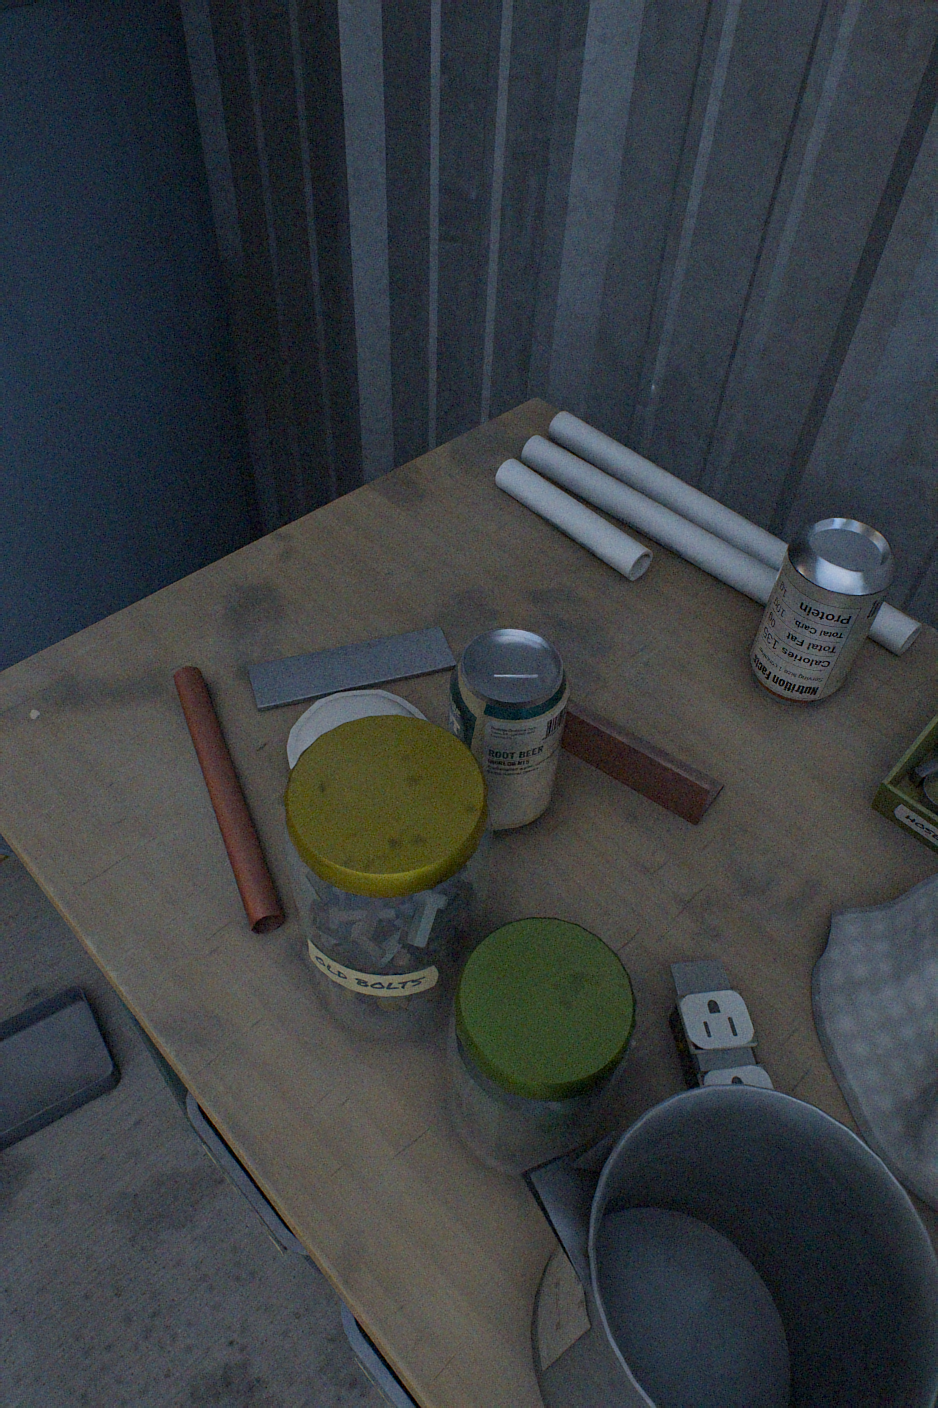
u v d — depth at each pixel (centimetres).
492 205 92.0
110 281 76.7
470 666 51.8
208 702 63.4
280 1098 48.4
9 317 72.7
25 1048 135.3
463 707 51.4
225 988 52.1
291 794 41.1
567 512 76.1
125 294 78.5
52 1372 111.3
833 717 65.9
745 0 66.2
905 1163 46.1
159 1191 124.1
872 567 58.5
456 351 107.5
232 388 99.6
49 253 71.8
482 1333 42.2
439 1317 42.5
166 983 52.2
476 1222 45.0
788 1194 37.1
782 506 83.8
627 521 77.6
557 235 84.8
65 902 55.2
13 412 77.6
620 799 61.0
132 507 90.2
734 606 72.9
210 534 101.4
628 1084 49.4
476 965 40.5
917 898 51.7
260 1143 47.0
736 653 69.6
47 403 78.6
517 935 41.5
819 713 66.1
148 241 78.5
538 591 73.4
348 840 39.7
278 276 126.2
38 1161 126.0
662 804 60.5
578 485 79.6
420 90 92.0
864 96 63.7
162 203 78.6
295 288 124.8
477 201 93.8
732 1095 33.3
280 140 111.6
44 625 93.2
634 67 74.6
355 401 122.3
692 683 67.6
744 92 69.4
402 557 75.5
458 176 94.0
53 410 79.3
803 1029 51.5
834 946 52.9
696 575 75.1
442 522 78.5
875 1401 30.0
